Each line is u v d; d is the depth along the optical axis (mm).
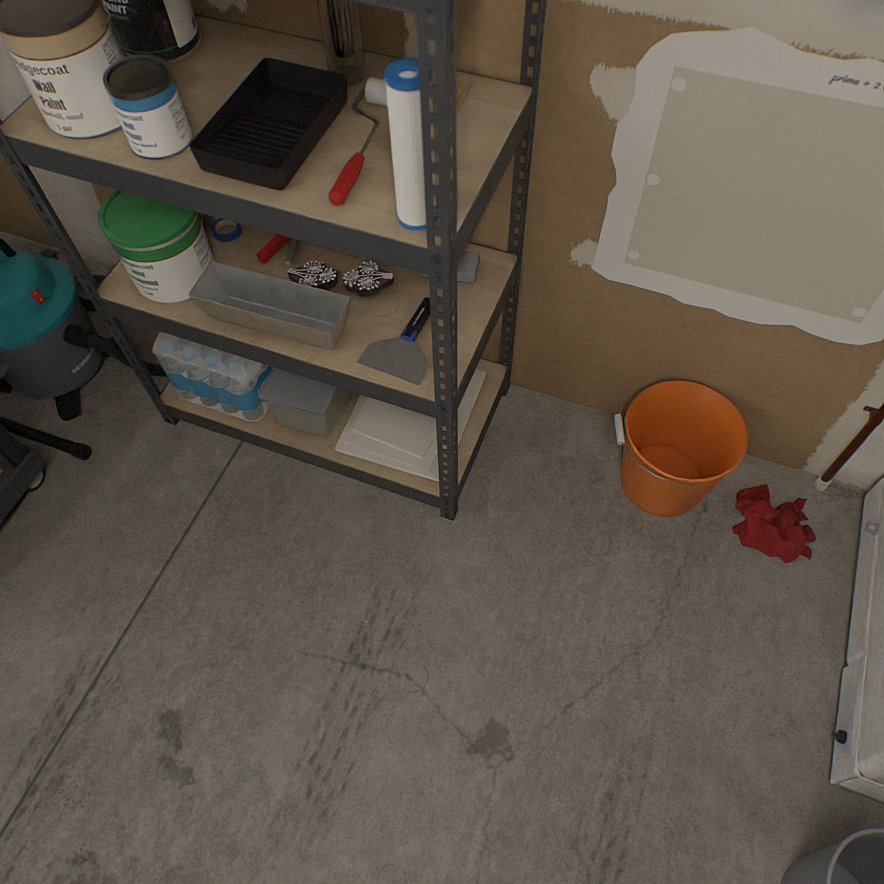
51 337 1950
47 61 1211
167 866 1575
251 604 1868
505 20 1324
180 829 1610
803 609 1837
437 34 875
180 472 2068
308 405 1891
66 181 2199
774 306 1616
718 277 1606
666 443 2072
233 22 1520
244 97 1343
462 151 1299
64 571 1922
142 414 2170
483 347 1663
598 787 1639
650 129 1389
